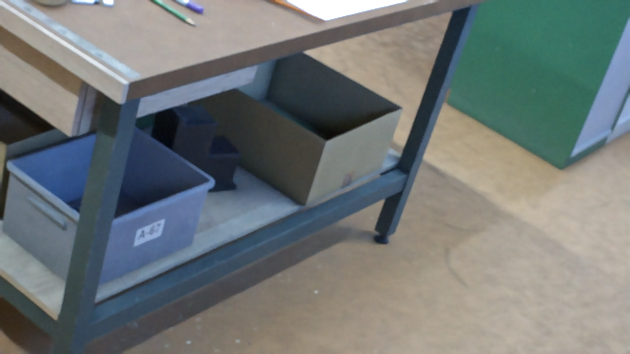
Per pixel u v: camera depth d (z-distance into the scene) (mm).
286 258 3422
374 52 4891
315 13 2565
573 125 4359
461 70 4577
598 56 4217
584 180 4433
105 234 2374
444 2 2898
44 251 2598
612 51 4178
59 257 2573
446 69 3313
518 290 3630
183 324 3034
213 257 2858
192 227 2799
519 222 4002
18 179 2580
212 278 2855
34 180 2683
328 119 3491
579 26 4226
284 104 3566
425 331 3308
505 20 4399
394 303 3382
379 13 2676
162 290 2692
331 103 3467
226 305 3154
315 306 3263
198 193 2736
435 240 3743
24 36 2170
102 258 2411
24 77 2274
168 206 2661
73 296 2437
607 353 3472
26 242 2629
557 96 4364
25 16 2168
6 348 2765
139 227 2610
